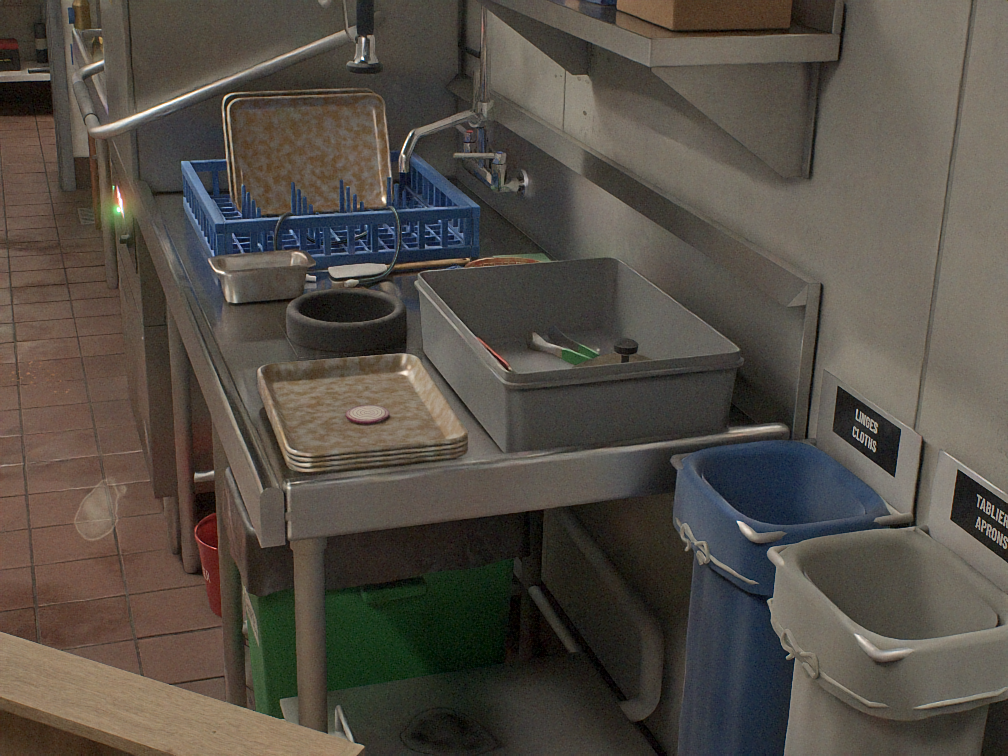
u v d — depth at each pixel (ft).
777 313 6.663
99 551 11.781
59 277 18.322
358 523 6.095
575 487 6.368
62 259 19.062
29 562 11.588
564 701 7.982
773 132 6.335
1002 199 5.210
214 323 8.063
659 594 8.480
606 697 8.027
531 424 6.415
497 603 8.469
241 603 9.157
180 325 8.270
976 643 4.994
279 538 6.004
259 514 5.958
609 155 8.574
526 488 6.292
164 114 10.268
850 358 6.271
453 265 8.947
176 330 10.747
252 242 8.849
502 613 8.512
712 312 7.291
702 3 5.964
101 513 12.402
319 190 10.059
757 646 5.973
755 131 6.306
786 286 6.472
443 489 6.166
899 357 5.917
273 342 7.807
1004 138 5.169
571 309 7.942
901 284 5.855
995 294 5.298
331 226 8.964
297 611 6.350
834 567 5.642
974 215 5.371
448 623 8.416
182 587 11.302
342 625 8.194
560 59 8.625
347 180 10.118
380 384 7.089
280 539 6.008
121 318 16.969
